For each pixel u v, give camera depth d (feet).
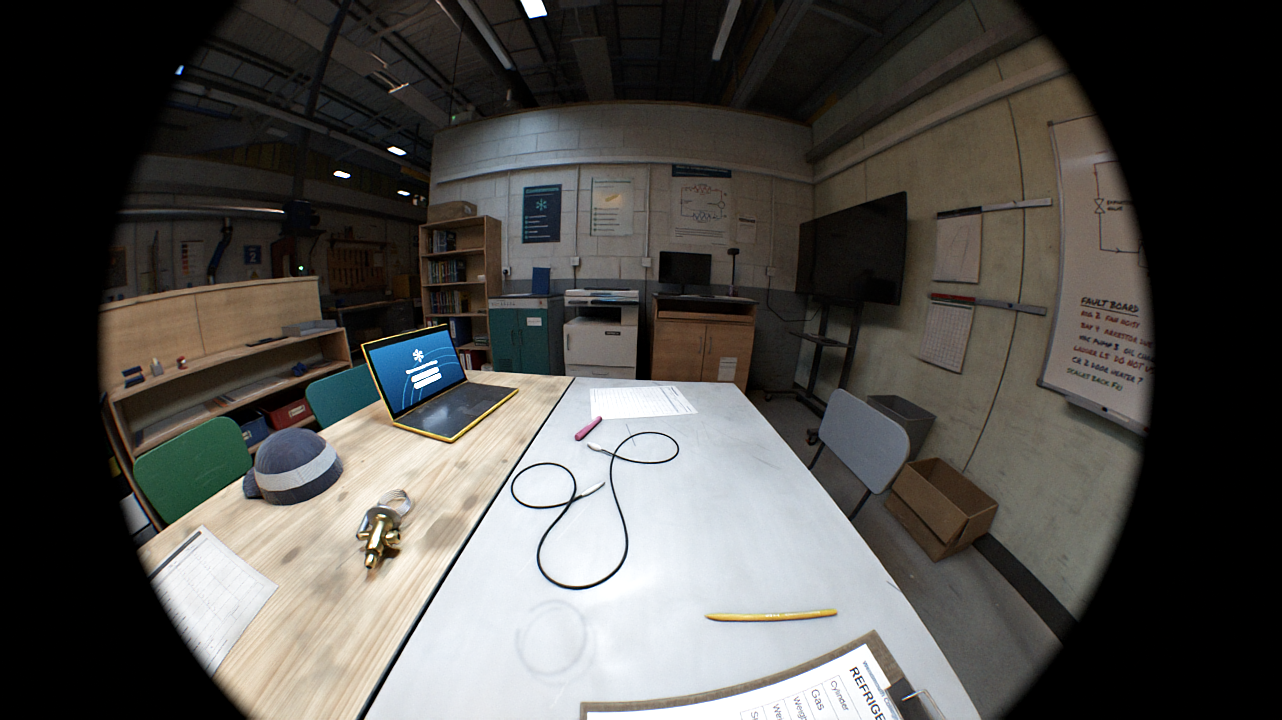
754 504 1.238
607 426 2.072
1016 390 1.692
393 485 1.160
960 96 1.571
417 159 33.319
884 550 2.450
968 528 1.631
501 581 0.790
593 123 6.899
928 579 1.730
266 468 0.697
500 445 1.716
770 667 0.472
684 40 15.196
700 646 0.584
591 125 6.921
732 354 6.777
